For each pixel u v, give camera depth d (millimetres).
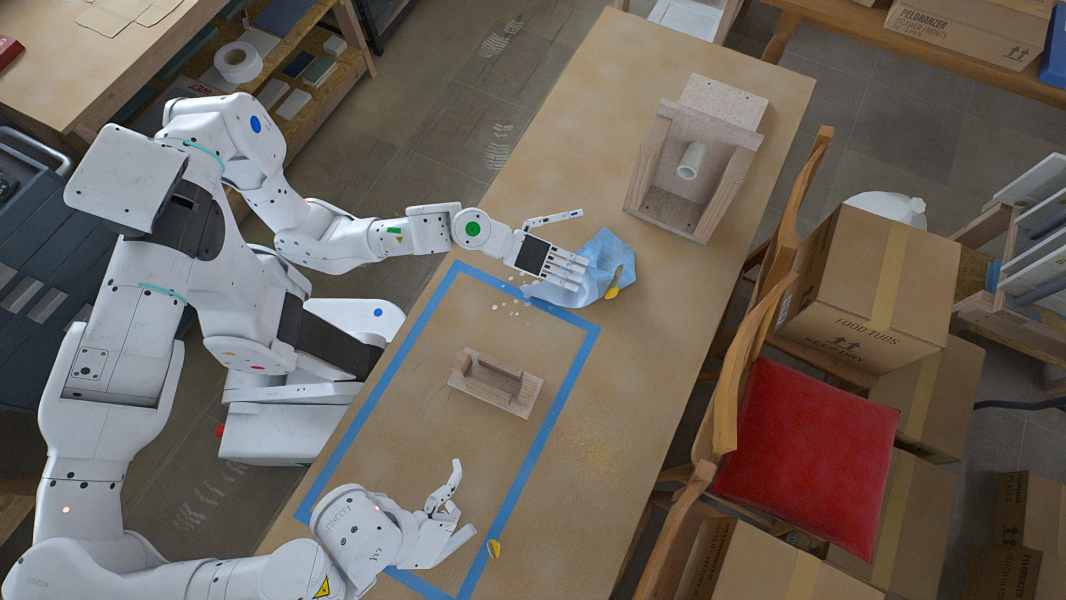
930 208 2338
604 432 1137
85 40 1575
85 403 693
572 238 1316
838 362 1608
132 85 1615
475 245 1046
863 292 1395
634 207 1315
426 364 1195
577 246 1308
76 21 1601
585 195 1363
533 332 1223
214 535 1849
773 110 1466
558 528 1066
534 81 2623
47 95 1496
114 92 1577
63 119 1463
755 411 1450
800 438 1389
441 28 2761
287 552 643
